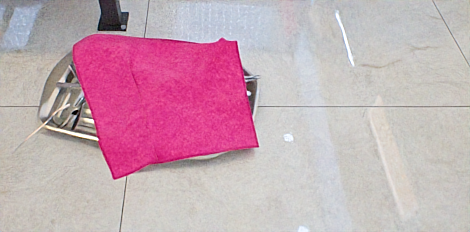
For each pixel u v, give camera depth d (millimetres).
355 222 713
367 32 1036
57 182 721
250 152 788
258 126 828
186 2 1061
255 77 876
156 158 737
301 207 724
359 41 1012
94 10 1016
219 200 721
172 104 801
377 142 824
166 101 797
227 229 689
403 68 963
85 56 862
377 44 1010
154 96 809
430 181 775
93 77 835
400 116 870
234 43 842
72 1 1032
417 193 757
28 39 937
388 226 713
